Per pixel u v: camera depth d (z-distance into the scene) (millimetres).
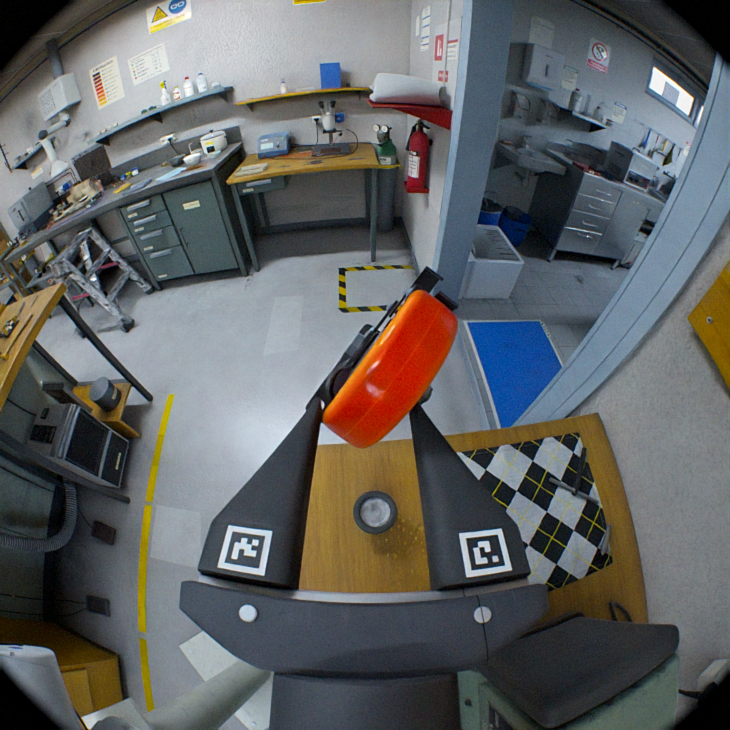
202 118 1558
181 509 1187
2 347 607
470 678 240
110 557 986
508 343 1746
